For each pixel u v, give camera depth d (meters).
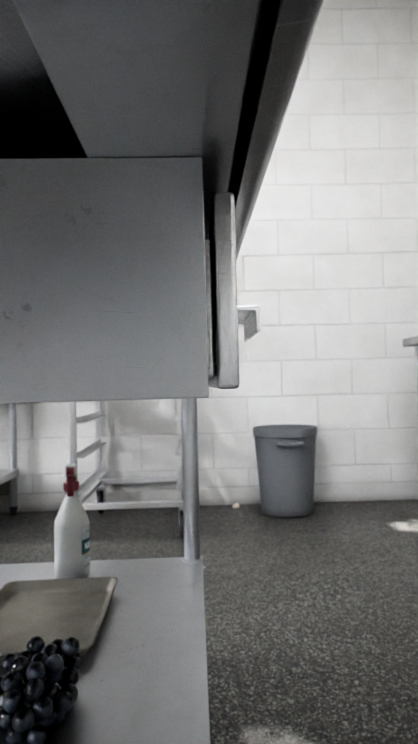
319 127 3.235
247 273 3.198
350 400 3.193
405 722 1.134
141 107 0.276
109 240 0.333
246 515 2.893
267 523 2.720
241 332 3.187
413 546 2.298
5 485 3.125
